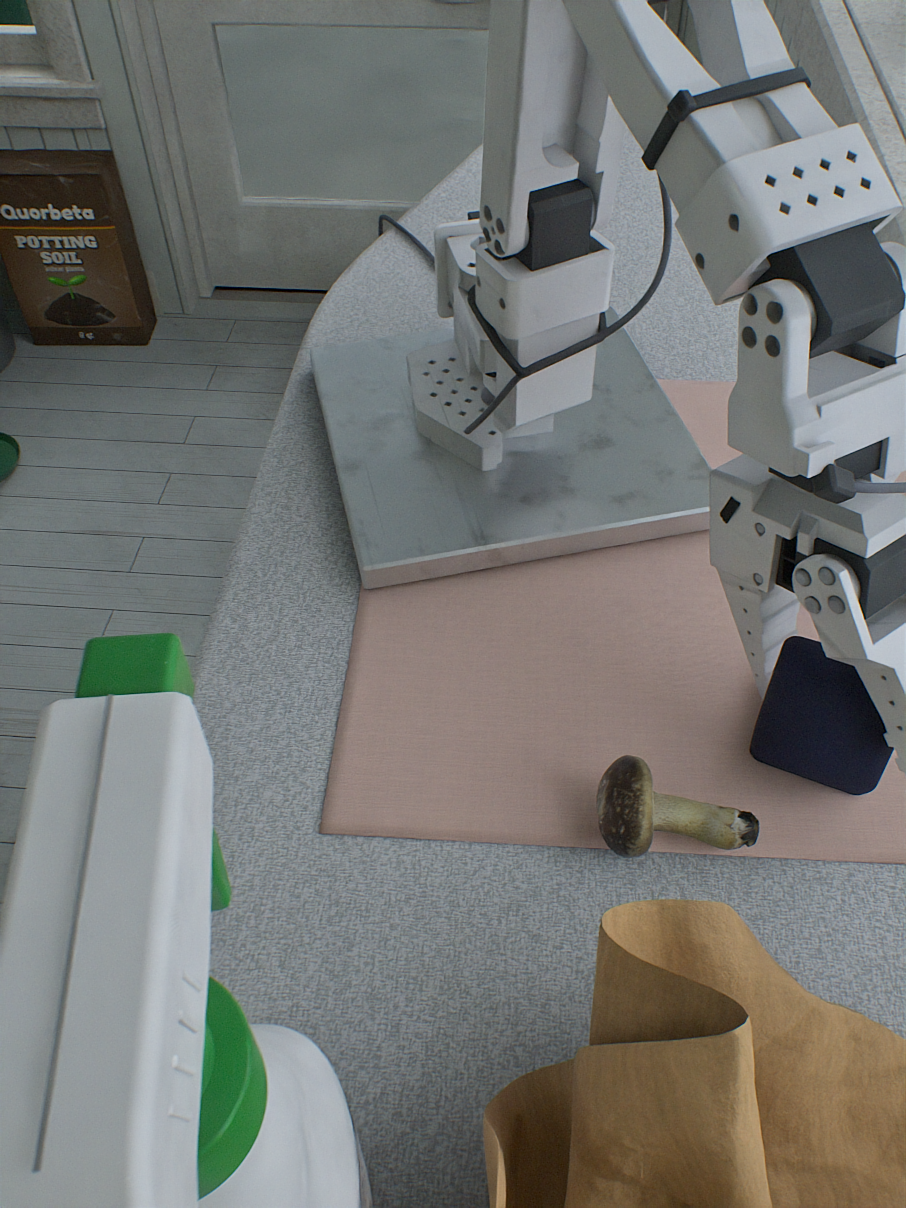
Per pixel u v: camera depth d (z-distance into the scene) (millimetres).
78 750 156
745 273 297
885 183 300
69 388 2039
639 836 367
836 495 308
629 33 304
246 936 370
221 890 206
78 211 1916
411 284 661
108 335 2113
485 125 395
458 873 386
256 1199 192
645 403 548
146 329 2119
